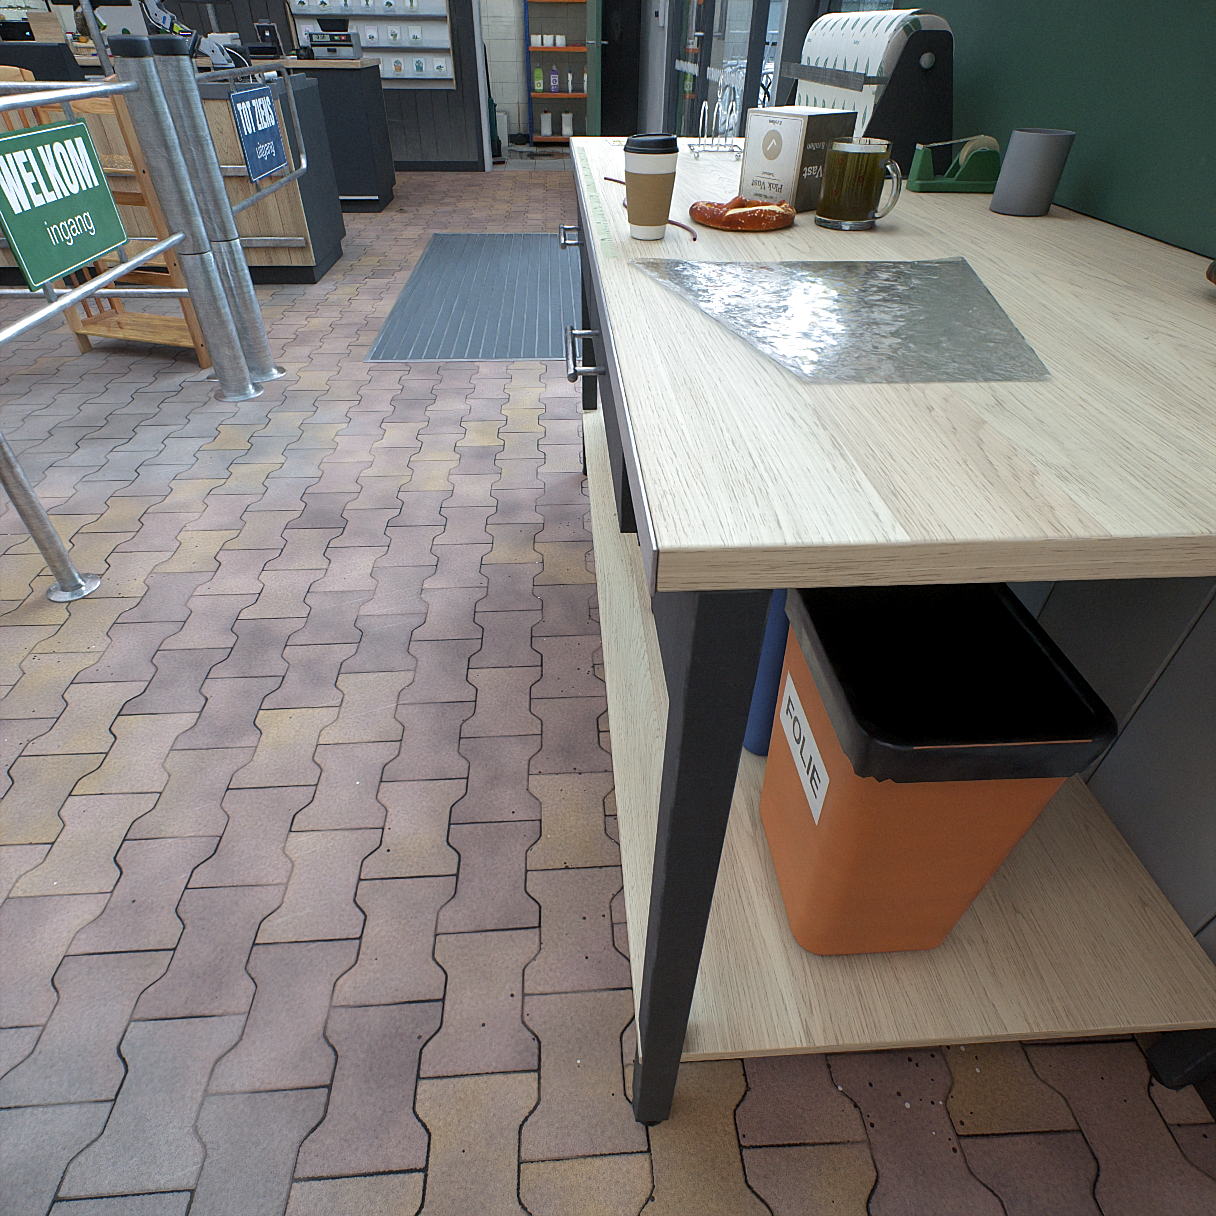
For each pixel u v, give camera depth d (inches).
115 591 70.66
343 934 44.24
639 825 40.37
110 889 46.37
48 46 128.03
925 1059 39.19
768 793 38.55
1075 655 46.33
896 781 25.08
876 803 26.49
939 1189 34.79
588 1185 34.77
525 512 83.00
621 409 20.61
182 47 88.73
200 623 67.03
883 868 29.51
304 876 47.22
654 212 34.46
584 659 63.76
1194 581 37.43
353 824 50.34
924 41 46.76
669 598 19.60
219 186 97.81
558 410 105.25
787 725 34.13
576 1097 37.62
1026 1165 35.56
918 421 19.26
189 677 61.48
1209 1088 37.32
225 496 85.09
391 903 45.83
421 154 273.59
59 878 46.93
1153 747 40.33
